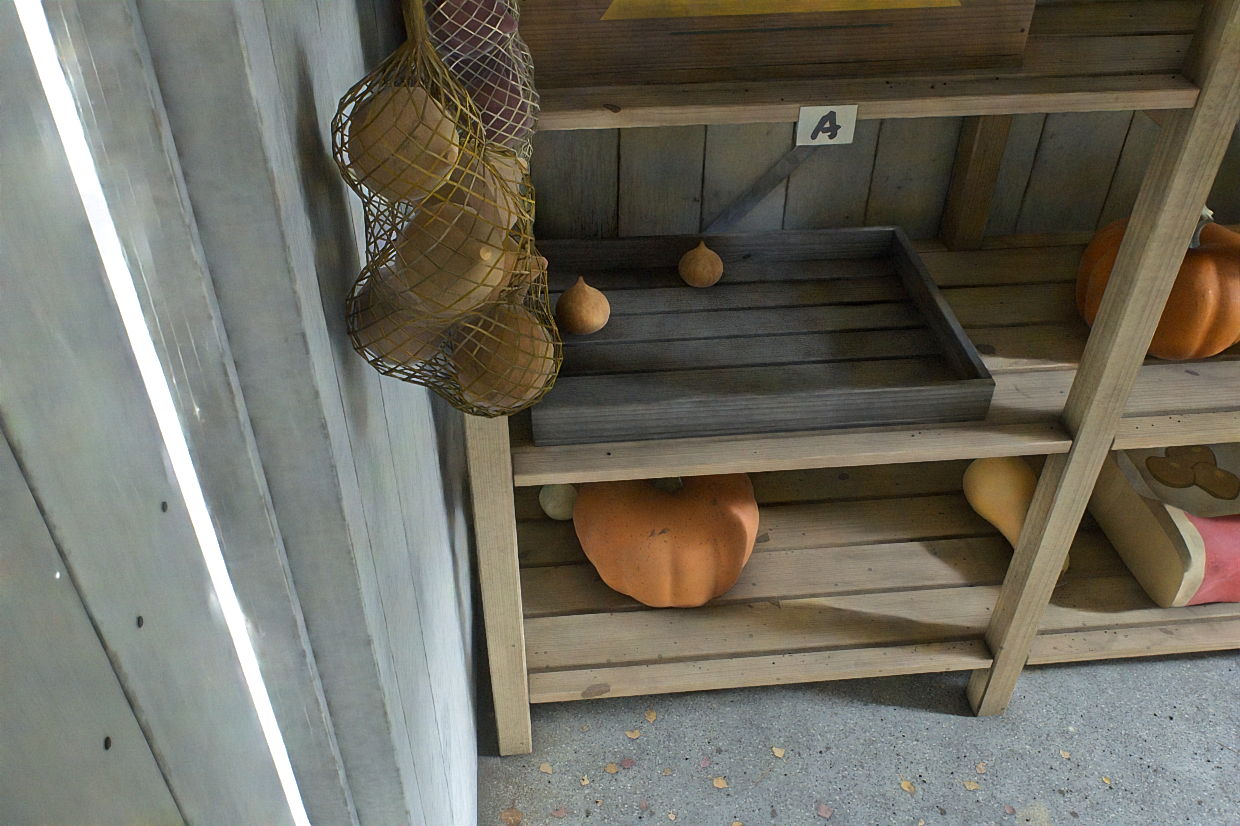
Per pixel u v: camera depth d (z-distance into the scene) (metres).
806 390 1.191
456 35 0.724
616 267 1.466
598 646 1.472
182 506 0.516
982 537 1.638
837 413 1.208
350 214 0.641
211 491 0.530
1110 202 1.573
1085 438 1.208
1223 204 1.595
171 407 0.511
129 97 0.404
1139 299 1.091
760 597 1.545
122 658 0.432
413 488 0.890
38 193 0.380
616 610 1.532
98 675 0.407
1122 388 1.166
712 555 1.435
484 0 0.719
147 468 0.472
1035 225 1.584
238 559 0.562
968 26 0.956
